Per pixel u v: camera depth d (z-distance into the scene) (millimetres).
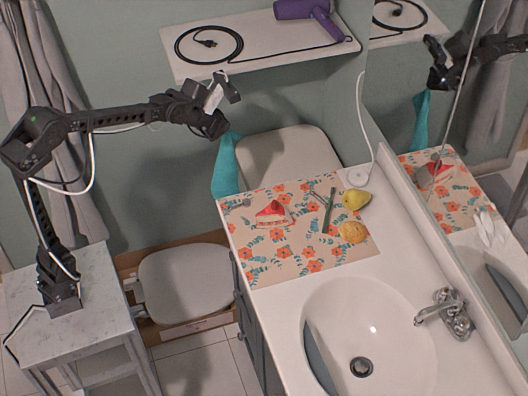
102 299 1571
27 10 1531
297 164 2238
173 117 1536
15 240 2282
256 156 2249
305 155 2269
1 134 1895
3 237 2243
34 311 1529
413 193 1784
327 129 2401
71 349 1472
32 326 1501
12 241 2279
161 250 2613
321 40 1843
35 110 1195
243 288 2026
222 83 1626
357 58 1940
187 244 2642
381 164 1934
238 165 2458
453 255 1653
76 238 2413
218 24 1866
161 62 1947
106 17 1742
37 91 1673
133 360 1635
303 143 2308
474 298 1574
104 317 1538
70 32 1729
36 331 1493
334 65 2149
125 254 2569
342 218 1809
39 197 1279
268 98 2247
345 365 1665
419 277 1697
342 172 1926
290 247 1730
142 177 2305
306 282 1662
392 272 1702
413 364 1630
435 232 1700
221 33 1836
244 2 1894
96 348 1514
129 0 1731
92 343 1489
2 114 1840
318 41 1839
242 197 1833
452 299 1563
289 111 2337
